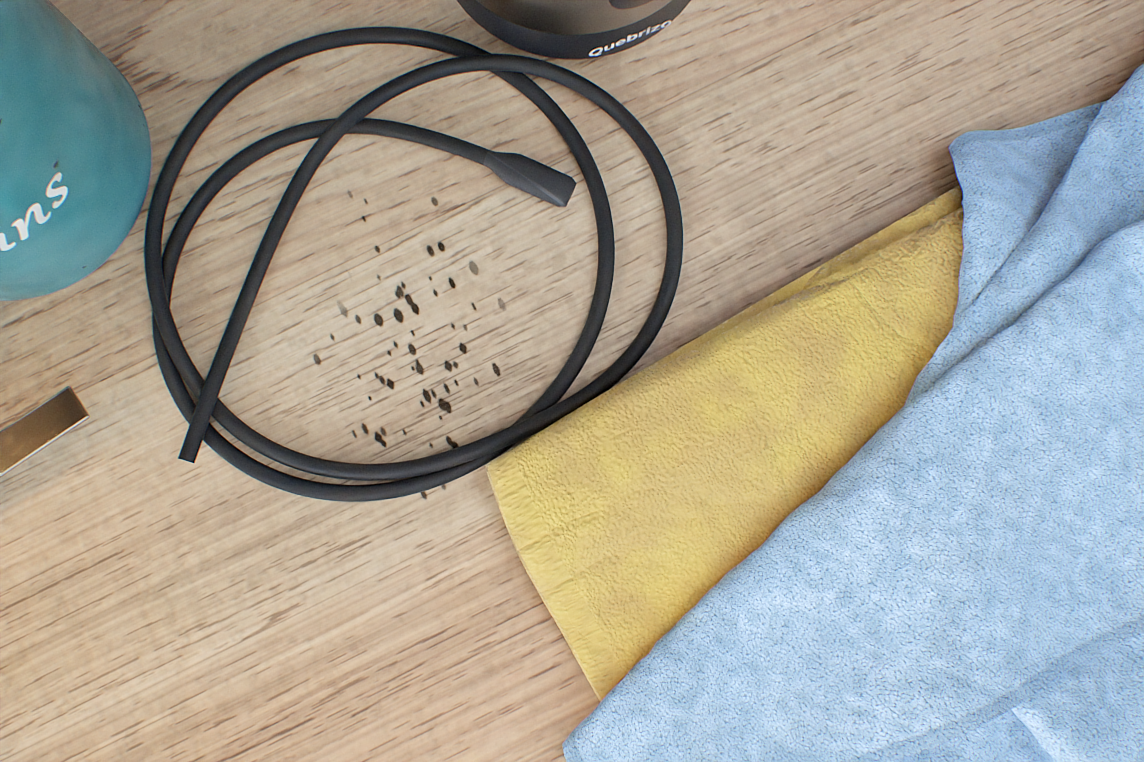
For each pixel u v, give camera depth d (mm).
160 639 389
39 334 399
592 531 373
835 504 360
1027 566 352
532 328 397
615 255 399
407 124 399
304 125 399
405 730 386
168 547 392
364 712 387
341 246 400
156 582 391
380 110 405
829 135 402
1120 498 359
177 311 399
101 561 392
